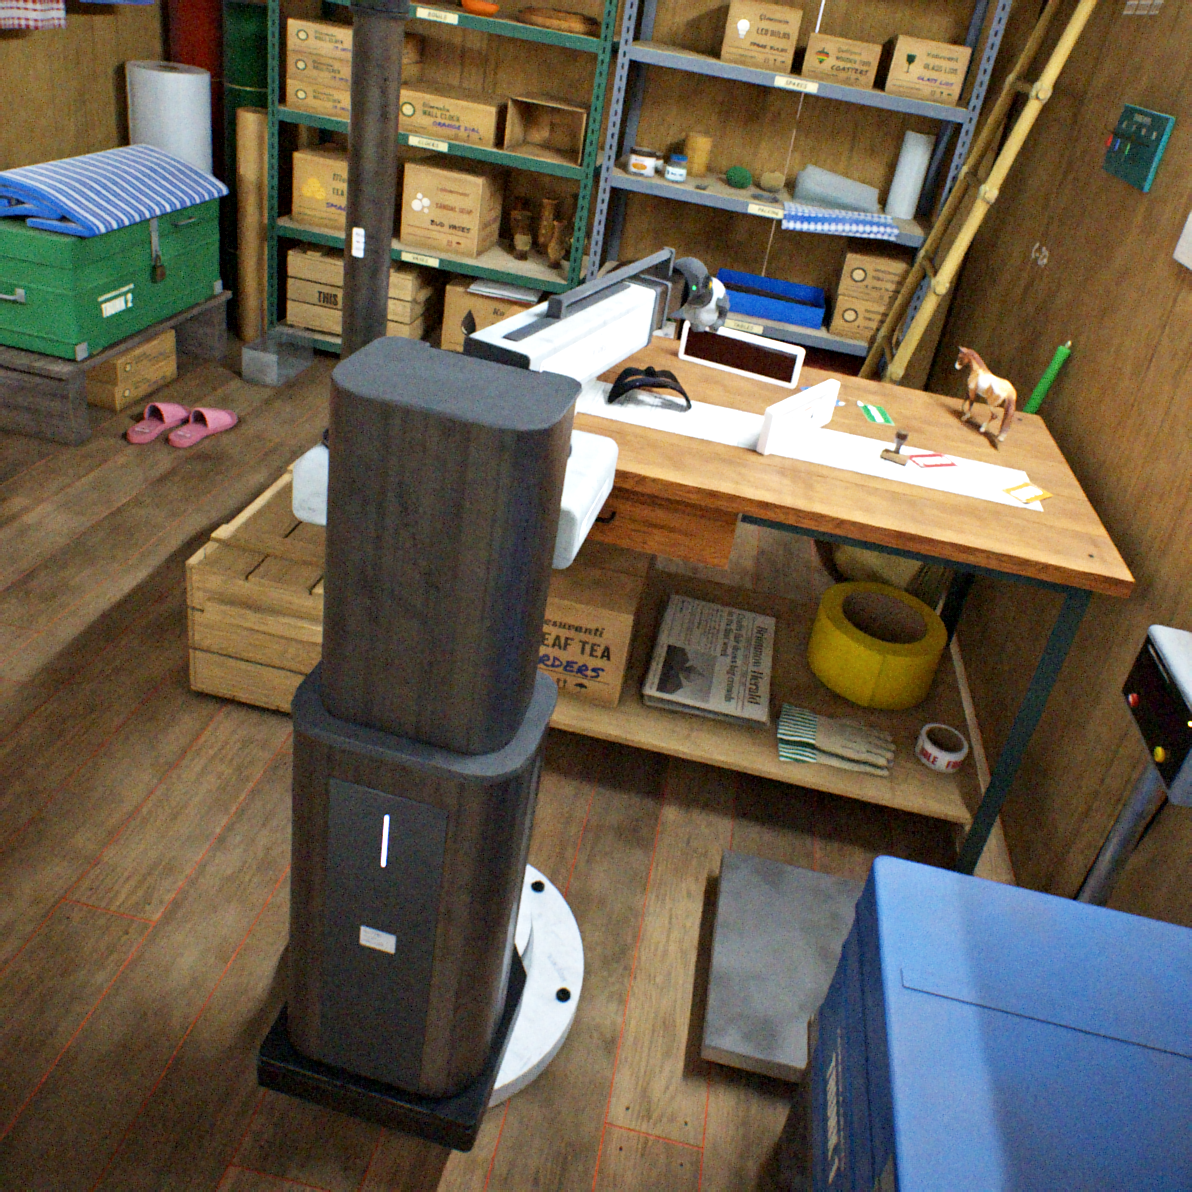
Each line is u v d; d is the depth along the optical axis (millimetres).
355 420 969
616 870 1923
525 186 3960
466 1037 1296
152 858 1776
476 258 3718
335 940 1243
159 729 2051
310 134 4002
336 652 1094
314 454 1183
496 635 1046
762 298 3608
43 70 3216
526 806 1199
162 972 1591
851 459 1919
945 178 3718
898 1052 1018
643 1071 1578
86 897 1686
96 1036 1487
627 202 3927
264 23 3679
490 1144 1443
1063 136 2891
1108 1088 1021
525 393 1018
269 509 2233
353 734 1112
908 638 2377
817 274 3932
